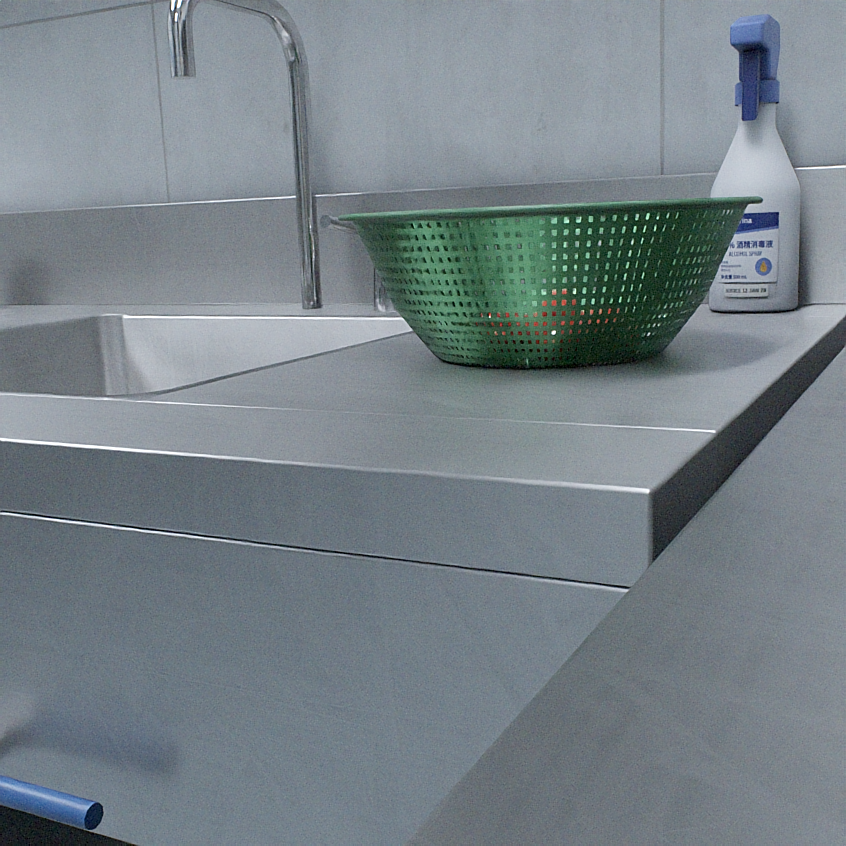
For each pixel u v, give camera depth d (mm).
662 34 994
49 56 1332
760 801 164
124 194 1320
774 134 887
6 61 1366
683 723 190
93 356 1163
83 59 1309
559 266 578
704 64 982
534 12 1045
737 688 203
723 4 965
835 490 339
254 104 1210
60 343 1120
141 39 1264
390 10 1113
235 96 1219
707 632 230
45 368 1103
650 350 650
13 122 1380
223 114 1231
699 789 168
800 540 290
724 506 326
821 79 940
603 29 1018
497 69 1073
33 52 1343
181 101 1255
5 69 1369
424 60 1106
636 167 1028
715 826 158
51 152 1361
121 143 1307
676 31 988
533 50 1052
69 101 1331
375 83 1137
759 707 195
